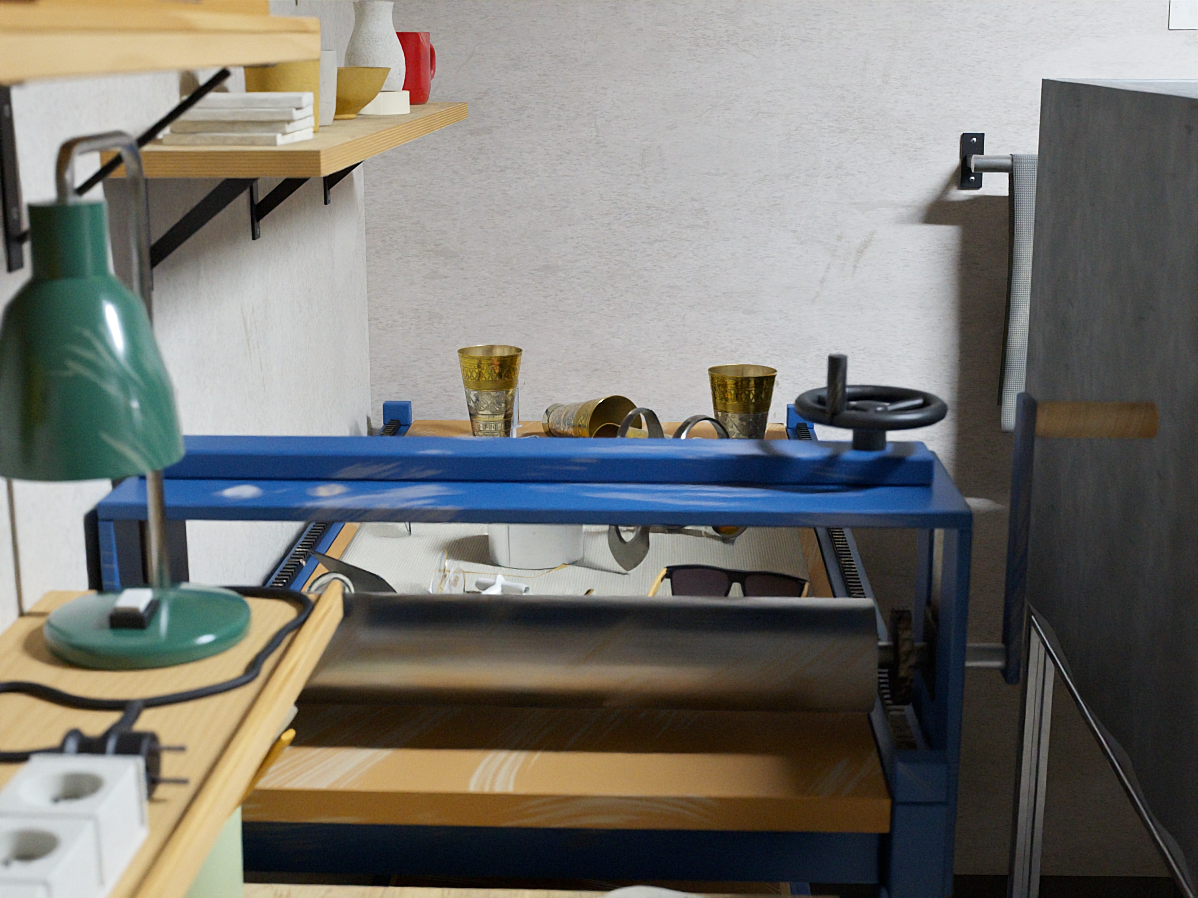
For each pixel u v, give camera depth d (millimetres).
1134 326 1553
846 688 1389
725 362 2582
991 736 2710
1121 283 1594
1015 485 1384
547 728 1432
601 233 2543
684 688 1396
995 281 2535
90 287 979
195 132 1403
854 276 2542
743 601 1420
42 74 639
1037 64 2457
